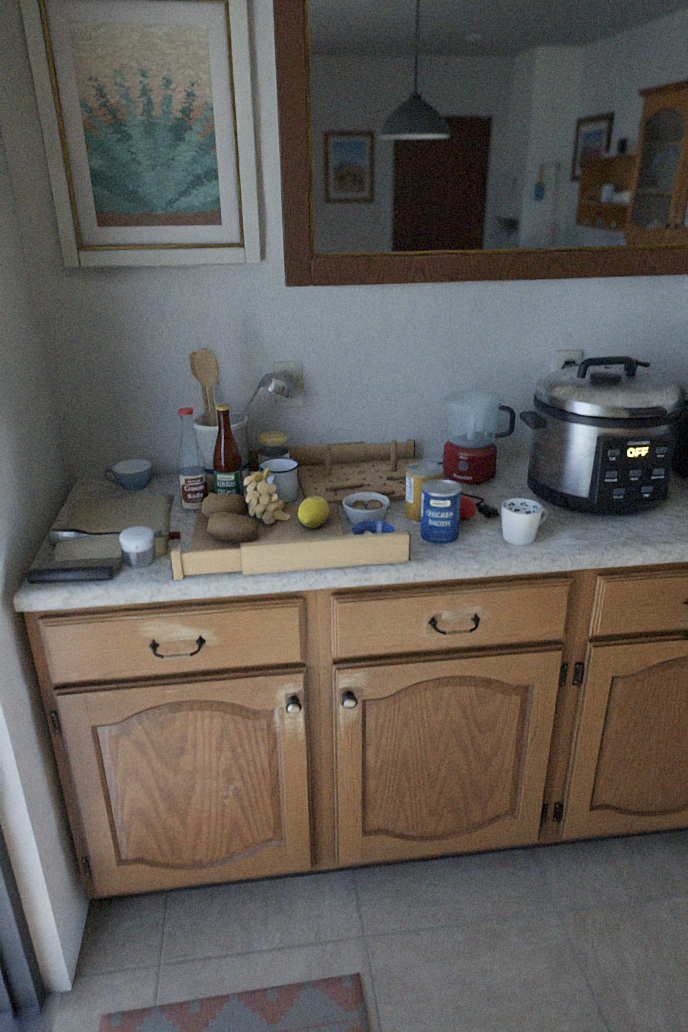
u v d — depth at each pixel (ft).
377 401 5.966
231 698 4.789
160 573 4.449
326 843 5.536
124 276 5.325
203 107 4.914
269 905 5.762
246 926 5.606
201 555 4.343
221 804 5.163
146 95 4.844
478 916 5.664
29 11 4.547
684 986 5.184
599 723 5.307
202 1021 4.976
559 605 4.826
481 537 4.849
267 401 5.846
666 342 6.086
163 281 5.373
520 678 5.040
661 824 5.839
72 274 5.274
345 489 5.491
